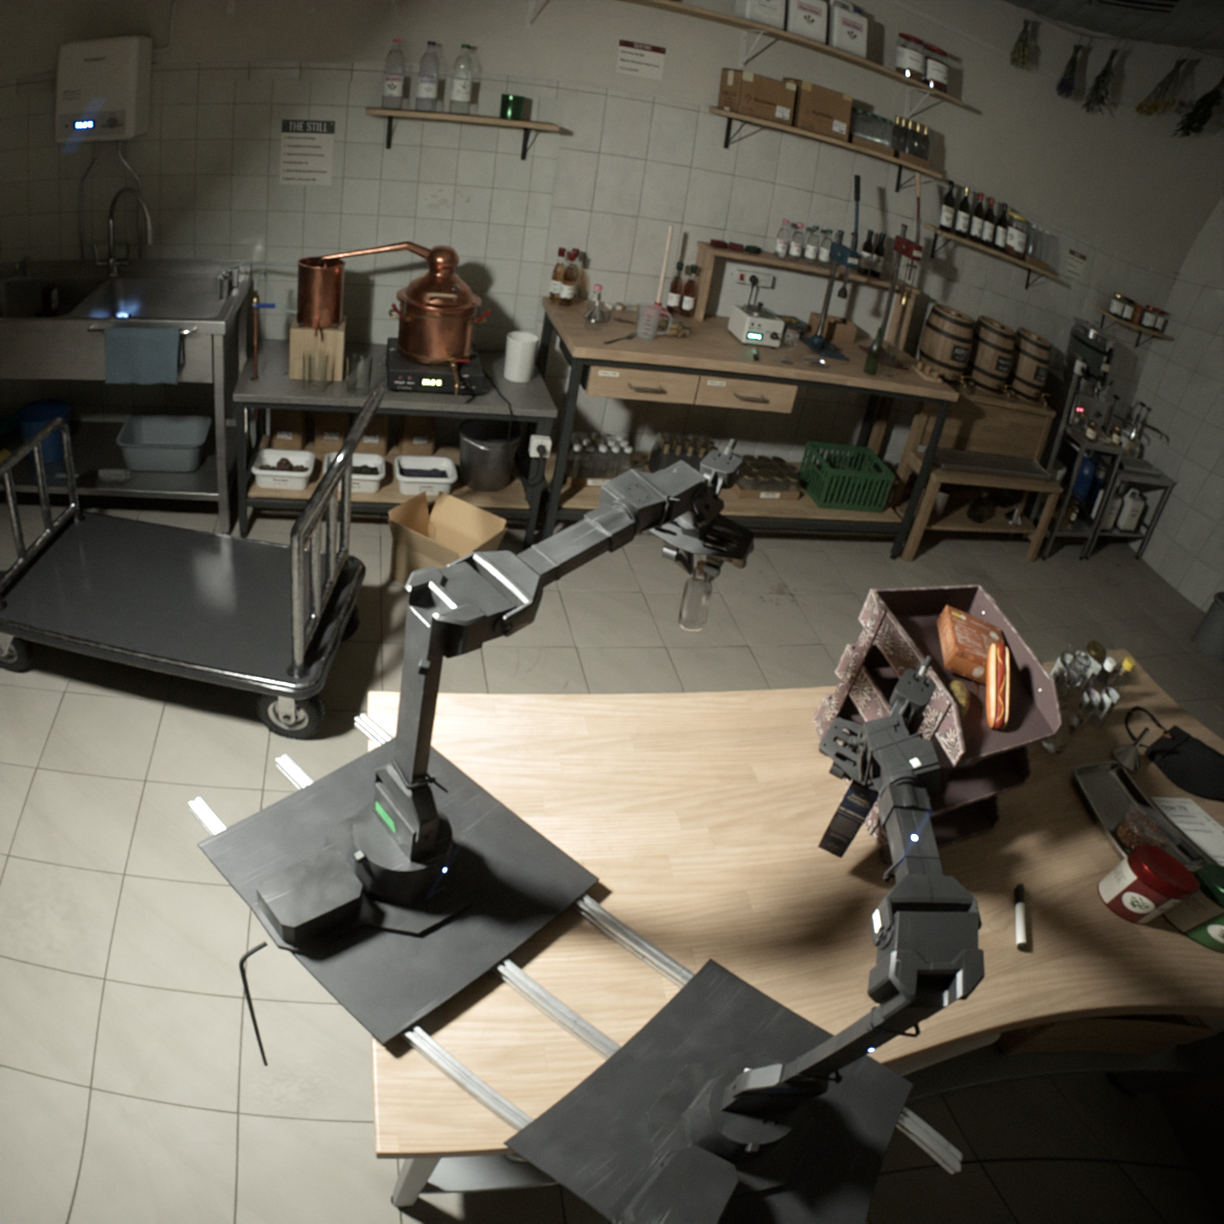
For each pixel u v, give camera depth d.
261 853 1.027
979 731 0.987
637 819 1.155
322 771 2.280
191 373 2.895
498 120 2.961
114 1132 1.214
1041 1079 1.315
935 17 2.749
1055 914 0.892
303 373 3.104
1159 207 3.189
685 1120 0.672
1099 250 3.340
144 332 2.739
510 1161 1.112
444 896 0.984
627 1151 0.654
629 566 3.324
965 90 2.948
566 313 3.271
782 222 3.250
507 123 2.968
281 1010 1.605
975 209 3.171
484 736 1.292
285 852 1.033
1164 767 1.141
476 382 3.062
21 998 1.476
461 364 3.123
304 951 0.892
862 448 3.629
